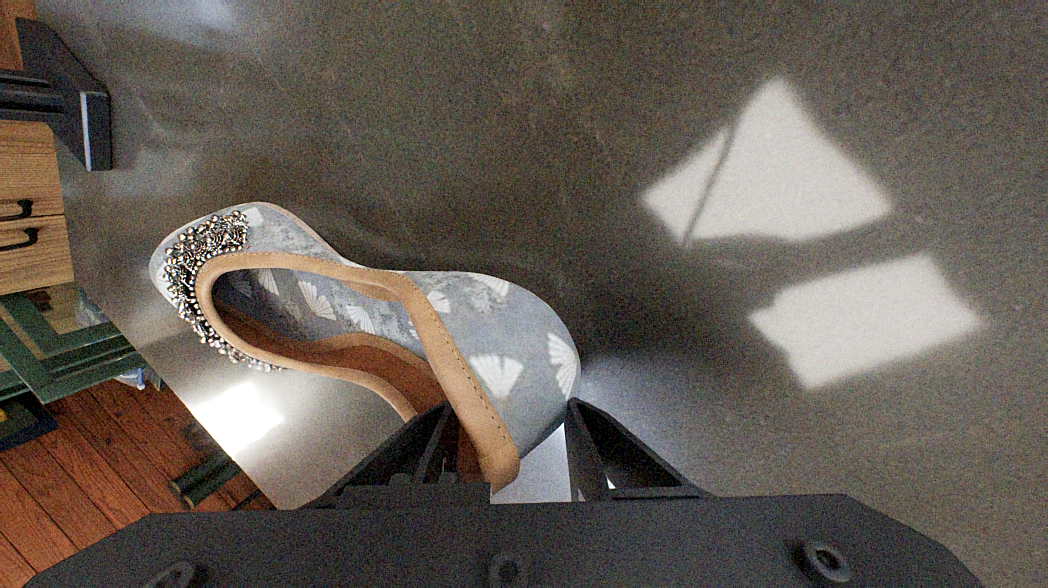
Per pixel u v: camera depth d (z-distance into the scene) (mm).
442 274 124
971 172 75
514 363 101
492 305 110
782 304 99
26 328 883
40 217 780
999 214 75
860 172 82
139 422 2253
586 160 106
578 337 130
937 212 79
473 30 106
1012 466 90
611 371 130
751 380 110
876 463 104
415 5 110
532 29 99
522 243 125
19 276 848
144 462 2168
